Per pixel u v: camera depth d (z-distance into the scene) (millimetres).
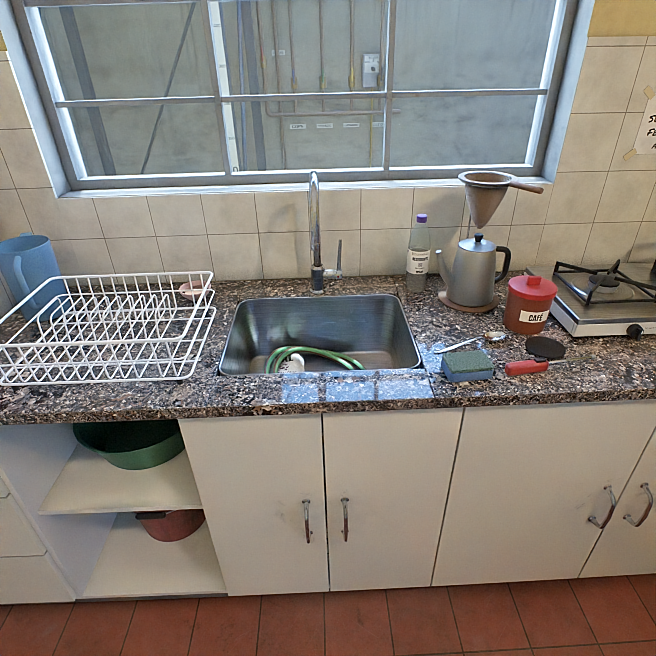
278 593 1287
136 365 990
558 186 1241
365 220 1273
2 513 1050
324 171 1289
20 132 1115
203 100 1179
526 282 1041
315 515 1095
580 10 1076
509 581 1301
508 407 925
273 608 1366
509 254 1166
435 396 882
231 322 1146
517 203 1263
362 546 1175
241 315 1246
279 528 1119
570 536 1188
